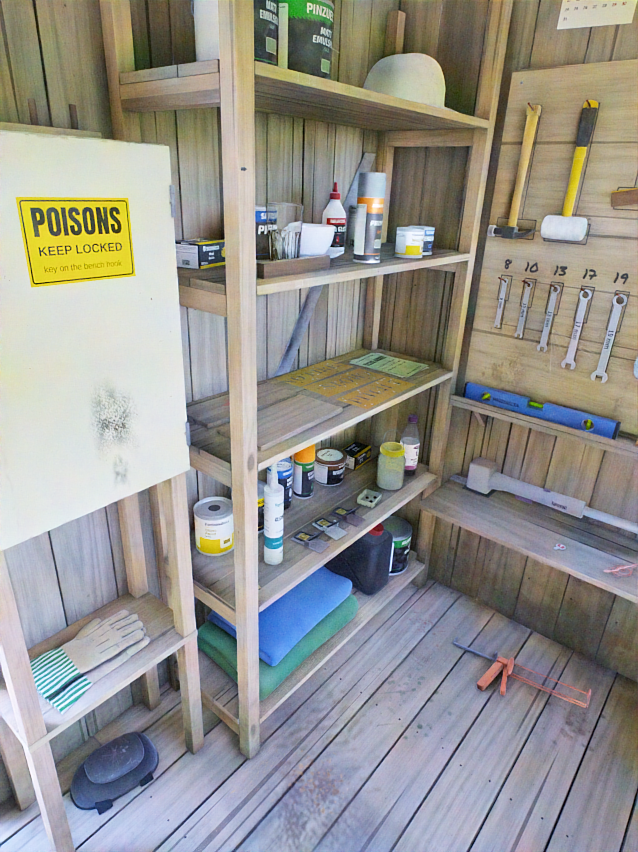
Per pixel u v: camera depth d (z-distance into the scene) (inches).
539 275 59.97
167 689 64.39
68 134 35.05
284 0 40.53
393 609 77.91
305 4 40.62
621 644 67.05
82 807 51.82
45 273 30.95
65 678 44.80
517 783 55.78
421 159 65.56
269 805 52.88
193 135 46.74
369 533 71.46
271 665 57.25
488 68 55.48
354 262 51.40
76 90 38.63
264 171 53.87
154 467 41.12
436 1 59.36
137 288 35.70
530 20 54.27
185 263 44.10
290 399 55.78
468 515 65.30
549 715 63.16
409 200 68.08
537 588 72.36
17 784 50.15
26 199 29.10
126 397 37.45
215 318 54.45
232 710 56.86
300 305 63.74
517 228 59.27
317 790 54.37
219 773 55.52
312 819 51.88
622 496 61.87
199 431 49.04
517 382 65.11
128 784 53.26
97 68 39.27
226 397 55.61
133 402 38.01
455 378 69.28
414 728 60.95
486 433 70.54
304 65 42.20
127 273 34.83
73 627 51.09
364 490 68.31
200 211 49.49
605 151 52.75
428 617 76.75
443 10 59.16
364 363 69.11
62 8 36.51
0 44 34.51
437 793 54.55
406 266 52.52
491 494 65.68
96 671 46.43
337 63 57.18
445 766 57.65
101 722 58.48
